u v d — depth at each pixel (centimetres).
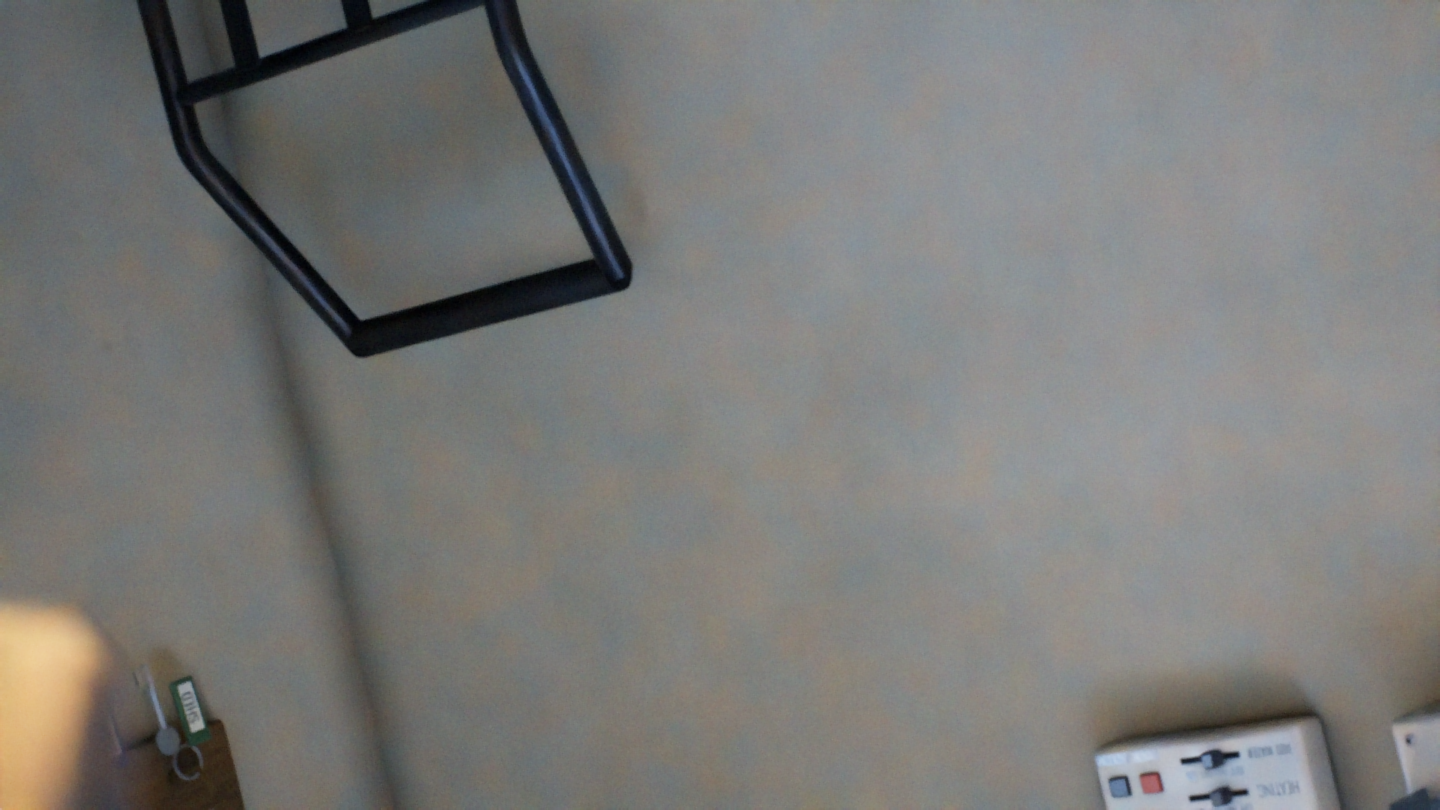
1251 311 248.2
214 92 281.4
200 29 308.3
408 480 302.2
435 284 296.4
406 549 303.7
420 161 295.1
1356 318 243.2
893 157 265.1
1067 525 260.9
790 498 276.7
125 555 294.7
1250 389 249.3
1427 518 242.4
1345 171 241.8
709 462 281.2
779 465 276.8
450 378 297.2
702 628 284.5
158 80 284.5
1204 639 255.2
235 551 302.4
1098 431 257.8
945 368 265.4
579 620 292.7
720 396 279.3
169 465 299.1
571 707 294.9
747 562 280.5
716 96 274.6
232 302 306.2
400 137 296.1
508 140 288.7
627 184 281.6
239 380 305.5
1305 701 250.8
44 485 290.3
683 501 283.5
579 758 295.3
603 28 280.5
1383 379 242.7
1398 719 239.1
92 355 295.5
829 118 268.2
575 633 293.2
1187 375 252.4
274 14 302.8
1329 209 243.1
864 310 269.2
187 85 283.2
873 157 266.2
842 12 265.8
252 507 304.4
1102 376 256.8
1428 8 236.0
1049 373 259.7
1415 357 240.9
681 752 288.1
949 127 261.5
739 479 279.5
